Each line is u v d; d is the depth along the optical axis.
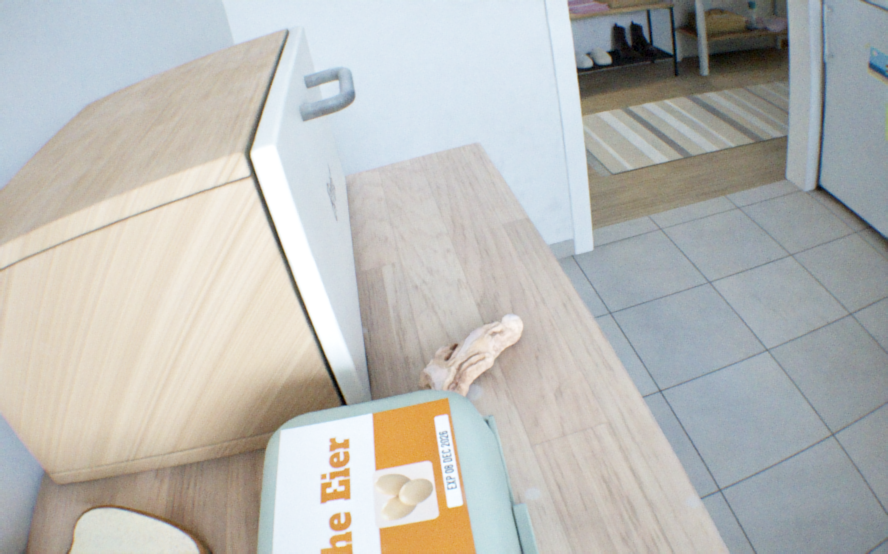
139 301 0.267
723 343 1.519
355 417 0.247
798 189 2.058
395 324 0.408
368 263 0.476
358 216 0.544
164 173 0.244
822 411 1.248
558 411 0.321
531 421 0.319
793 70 1.863
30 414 0.288
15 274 0.242
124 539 0.269
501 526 0.200
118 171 0.268
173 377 0.294
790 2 1.718
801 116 1.913
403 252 0.480
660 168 2.357
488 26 1.539
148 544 0.266
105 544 0.266
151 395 0.298
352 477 0.221
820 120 1.874
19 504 0.296
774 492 1.116
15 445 0.317
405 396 0.253
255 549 0.275
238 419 0.317
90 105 0.481
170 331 0.279
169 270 0.262
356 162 1.679
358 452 0.231
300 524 0.205
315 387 0.315
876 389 1.242
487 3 1.503
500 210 0.506
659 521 0.252
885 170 1.567
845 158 1.775
